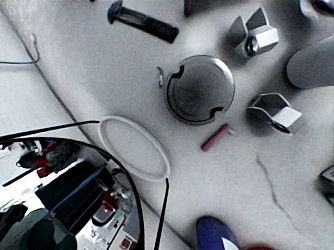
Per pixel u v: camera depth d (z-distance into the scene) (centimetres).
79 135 19.8
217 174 15.8
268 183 14.1
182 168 17.1
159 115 16.3
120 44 15.7
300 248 14.4
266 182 14.1
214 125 14.6
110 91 17.7
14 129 11.8
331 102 10.2
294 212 13.7
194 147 15.9
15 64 17.2
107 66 17.0
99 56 17.0
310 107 11.0
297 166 12.6
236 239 15.7
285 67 11.1
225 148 14.8
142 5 13.7
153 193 19.7
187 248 19.3
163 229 19.0
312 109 11.0
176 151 16.8
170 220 20.1
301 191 13.0
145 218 18.1
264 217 15.1
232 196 15.8
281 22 10.2
